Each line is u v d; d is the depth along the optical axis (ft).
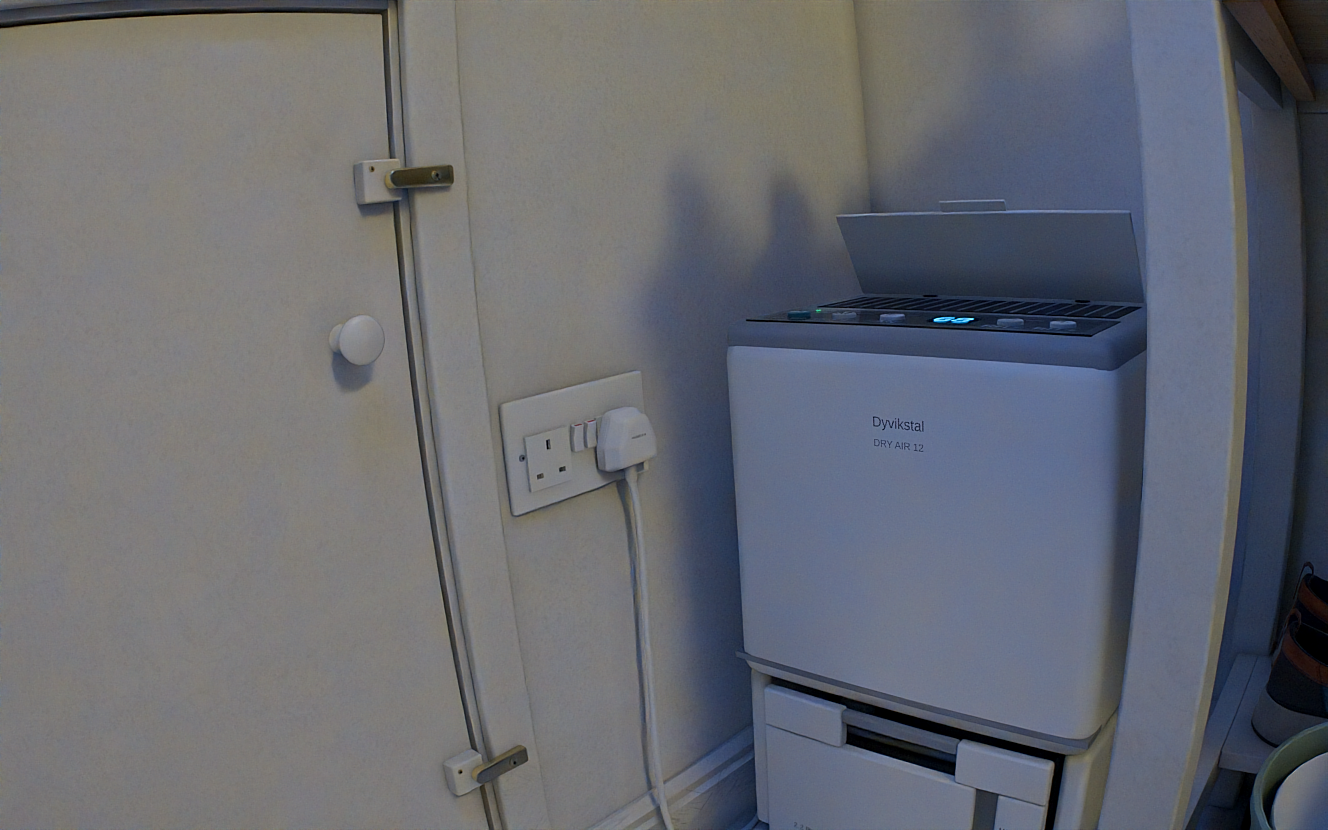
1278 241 2.253
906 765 2.382
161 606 1.647
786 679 2.613
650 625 2.715
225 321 1.723
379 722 2.054
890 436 2.215
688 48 2.632
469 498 2.157
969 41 2.996
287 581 1.867
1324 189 2.282
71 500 1.497
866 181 3.391
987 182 3.083
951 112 3.111
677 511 2.761
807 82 3.077
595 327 2.465
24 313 1.400
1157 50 1.136
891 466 2.229
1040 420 1.944
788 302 3.081
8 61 1.298
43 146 1.386
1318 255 2.342
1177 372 1.224
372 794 2.041
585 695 2.540
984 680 2.153
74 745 1.489
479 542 2.187
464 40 2.068
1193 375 1.208
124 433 1.576
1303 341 2.279
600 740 2.597
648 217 2.574
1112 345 1.828
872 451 2.258
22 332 1.400
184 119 1.601
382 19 1.927
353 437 1.971
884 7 3.182
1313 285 2.373
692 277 2.726
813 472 2.390
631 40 2.463
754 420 2.487
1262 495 2.421
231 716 1.767
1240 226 1.157
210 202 1.670
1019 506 2.015
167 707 1.654
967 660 2.178
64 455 1.482
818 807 2.607
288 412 1.848
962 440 2.085
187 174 1.624
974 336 2.036
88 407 1.516
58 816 1.447
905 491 2.215
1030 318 2.162
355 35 1.862
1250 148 2.423
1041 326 2.021
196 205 1.647
